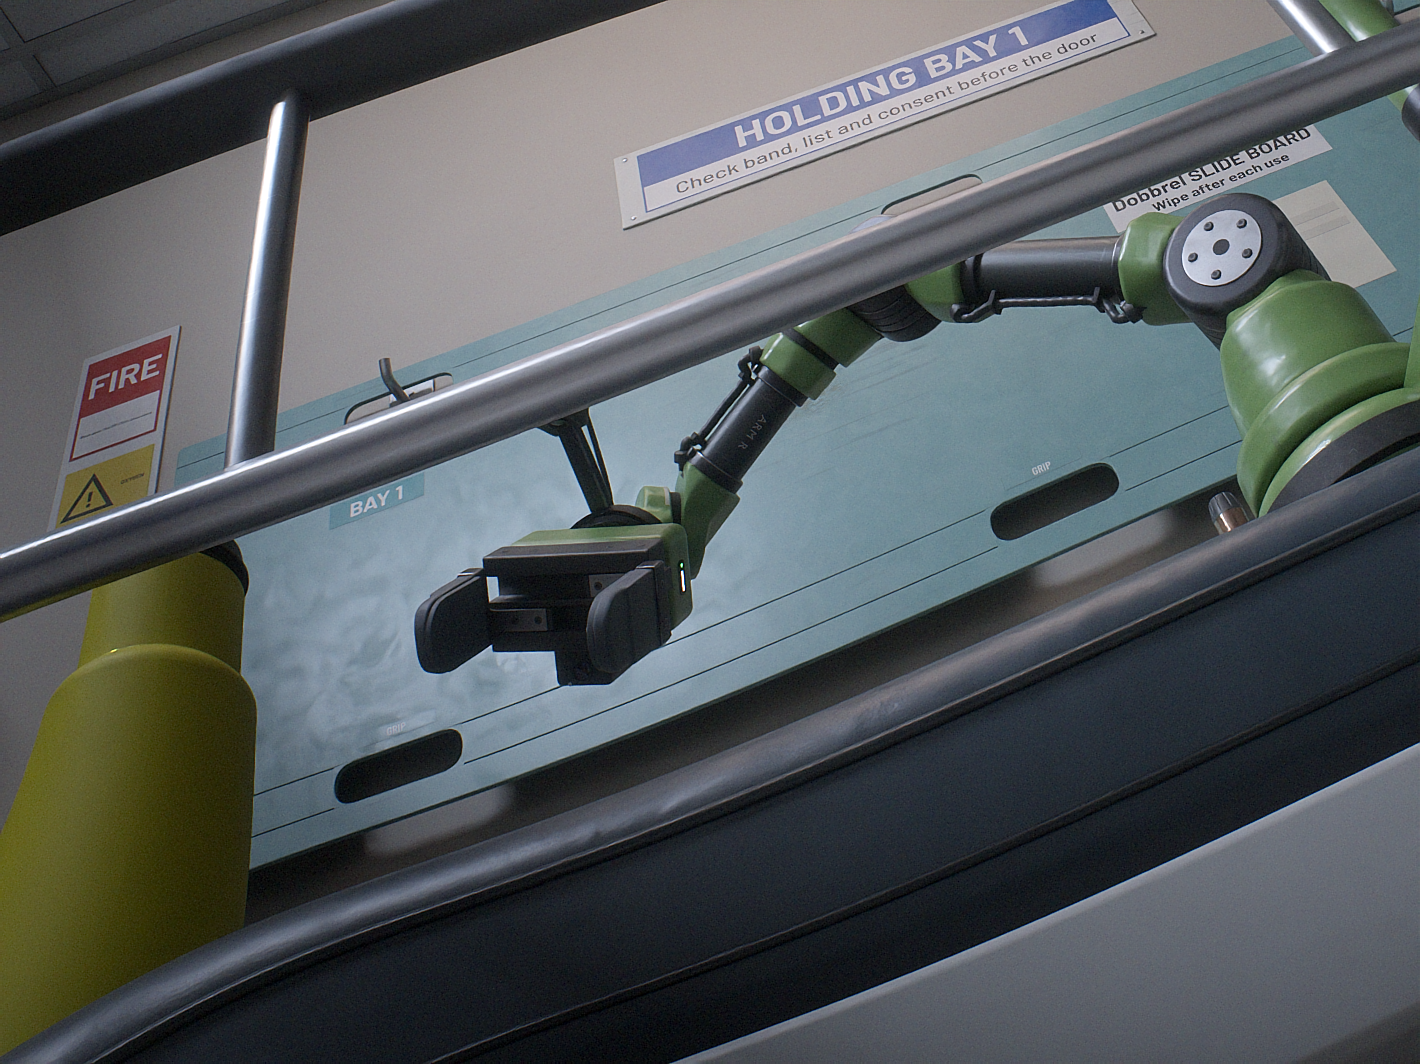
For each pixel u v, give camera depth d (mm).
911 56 1859
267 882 1113
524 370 359
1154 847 313
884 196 1612
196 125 477
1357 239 1438
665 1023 295
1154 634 350
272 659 1245
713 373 1443
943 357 1407
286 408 1546
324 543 1347
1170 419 1302
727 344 368
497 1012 298
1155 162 389
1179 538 1252
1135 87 1742
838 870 317
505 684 1197
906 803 327
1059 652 351
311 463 347
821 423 1368
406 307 1644
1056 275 819
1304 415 636
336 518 1369
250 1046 300
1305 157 1546
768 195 1695
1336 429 616
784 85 1860
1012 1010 260
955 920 306
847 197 1670
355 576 1310
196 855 440
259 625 1278
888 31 1918
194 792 455
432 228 1748
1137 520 1230
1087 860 312
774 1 2018
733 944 306
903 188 1617
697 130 1809
